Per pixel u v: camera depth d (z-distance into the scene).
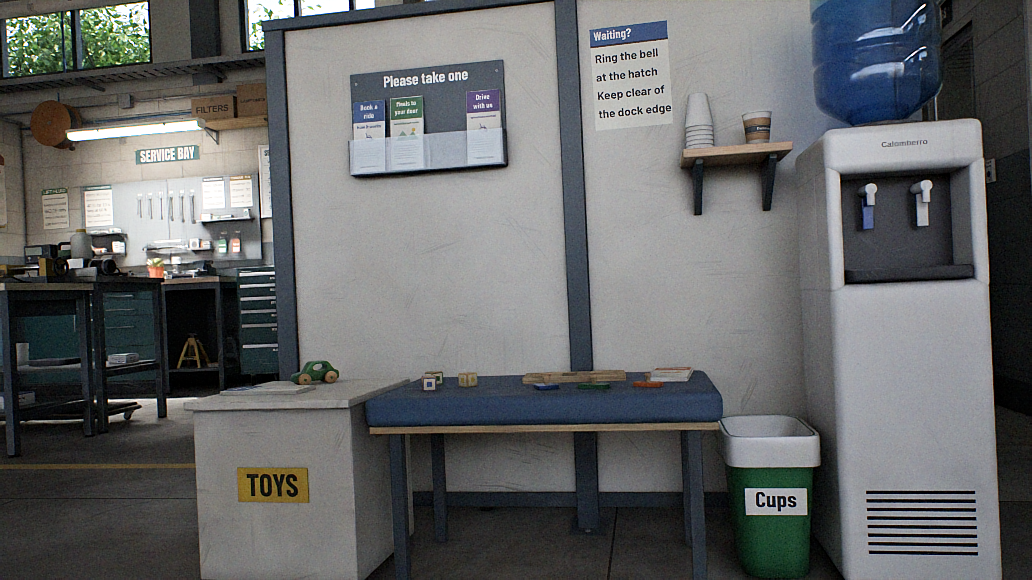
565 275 2.048
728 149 1.805
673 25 1.992
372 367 2.147
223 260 6.343
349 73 2.152
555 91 2.048
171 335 5.878
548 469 2.061
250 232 6.297
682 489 1.998
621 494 2.021
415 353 2.125
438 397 1.622
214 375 6.395
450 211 2.103
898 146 1.527
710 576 1.664
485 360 2.089
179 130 6.011
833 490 1.615
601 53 2.024
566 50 2.029
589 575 1.702
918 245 1.622
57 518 2.382
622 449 2.025
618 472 2.028
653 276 2.007
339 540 1.679
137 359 4.423
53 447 3.662
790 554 1.623
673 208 1.996
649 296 2.009
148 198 6.426
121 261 6.512
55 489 2.779
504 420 1.585
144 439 3.772
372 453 1.782
